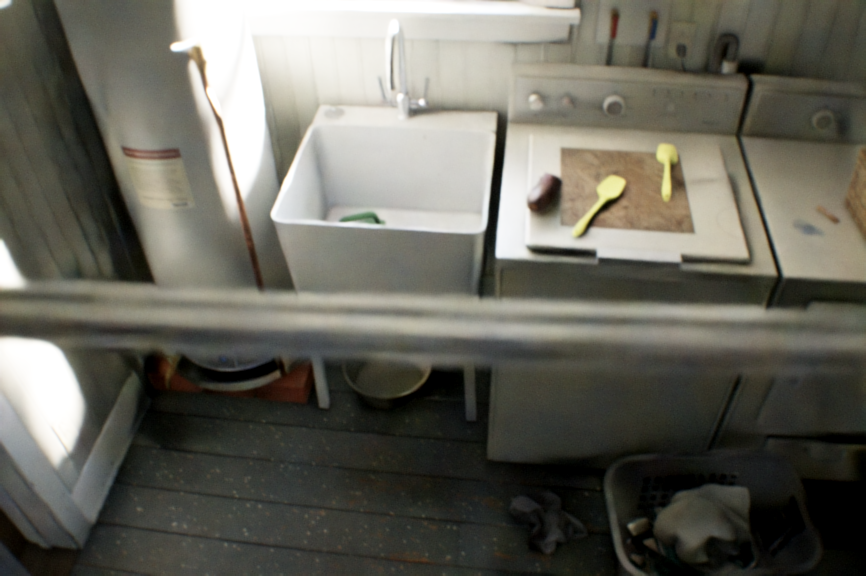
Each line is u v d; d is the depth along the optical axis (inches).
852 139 85.20
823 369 22.97
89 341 24.60
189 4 69.42
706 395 83.08
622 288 73.42
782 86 82.42
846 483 93.54
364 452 99.32
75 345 24.82
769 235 74.82
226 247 88.58
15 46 72.50
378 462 98.17
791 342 22.41
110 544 89.87
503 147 97.80
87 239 88.91
